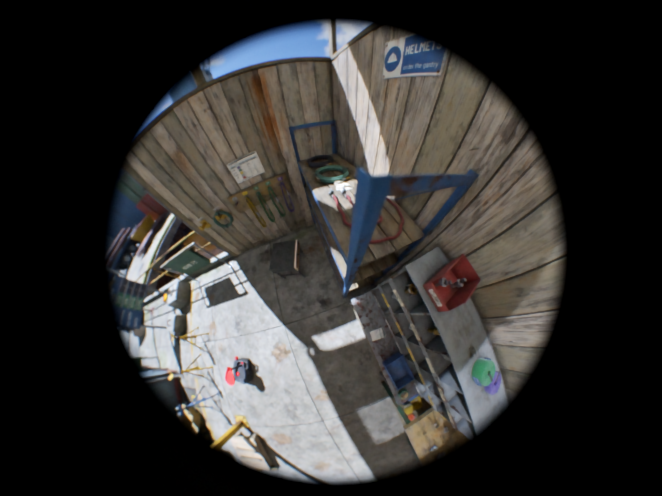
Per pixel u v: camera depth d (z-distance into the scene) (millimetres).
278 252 1603
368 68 281
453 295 405
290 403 960
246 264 2133
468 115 146
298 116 823
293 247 1632
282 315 1671
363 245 342
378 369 1225
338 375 1218
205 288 1855
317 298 1802
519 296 162
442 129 264
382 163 731
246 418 689
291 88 548
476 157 211
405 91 265
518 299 164
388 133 530
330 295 1820
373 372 1209
